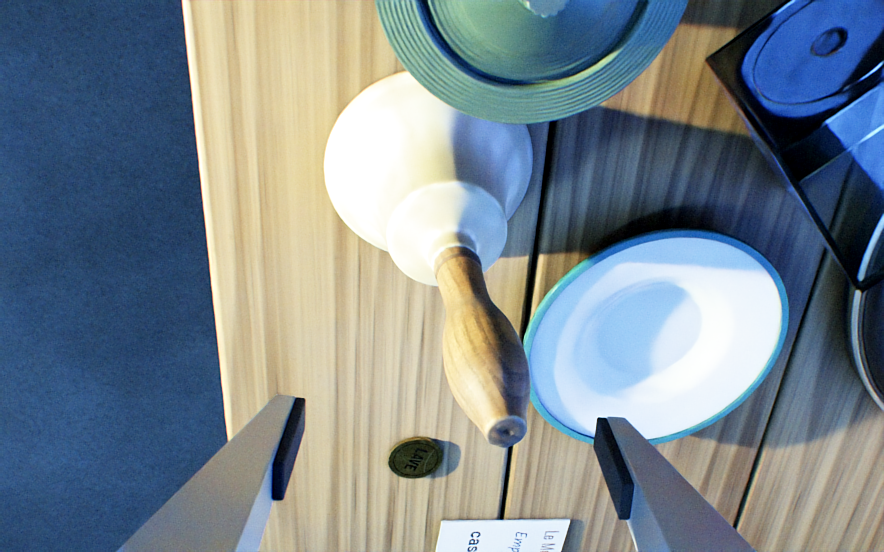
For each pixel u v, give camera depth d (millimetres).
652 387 531
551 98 360
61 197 1380
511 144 426
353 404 515
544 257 479
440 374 513
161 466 1707
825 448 599
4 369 1534
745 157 464
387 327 489
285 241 450
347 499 556
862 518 647
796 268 510
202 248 1465
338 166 423
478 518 584
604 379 522
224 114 409
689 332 517
